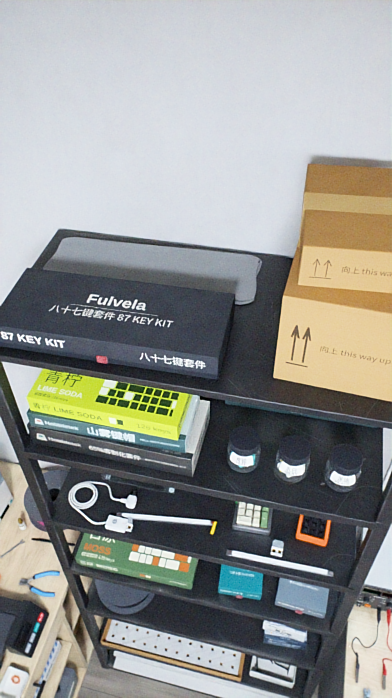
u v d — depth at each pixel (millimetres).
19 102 1122
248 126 1044
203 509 1462
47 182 1237
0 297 1530
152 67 1013
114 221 1265
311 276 837
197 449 1180
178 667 2048
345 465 1103
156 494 1497
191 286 1126
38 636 1680
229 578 1568
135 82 1039
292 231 1173
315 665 1711
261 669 2015
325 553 1372
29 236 1356
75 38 1010
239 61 970
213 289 1117
